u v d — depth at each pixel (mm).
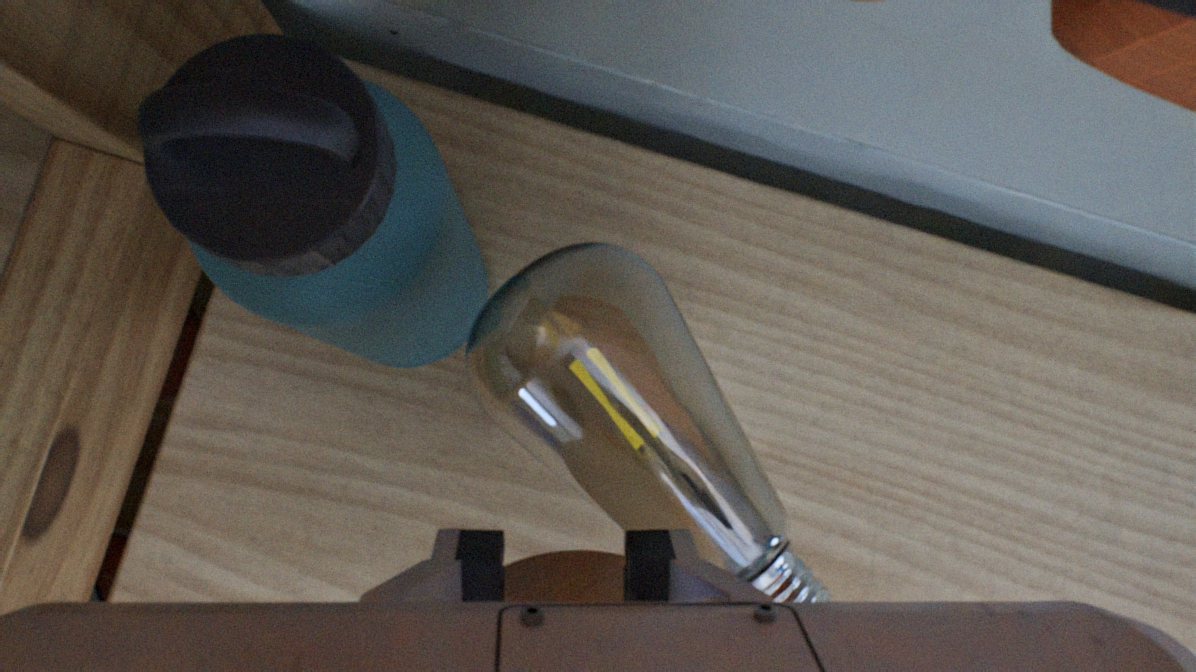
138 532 423
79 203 355
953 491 437
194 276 425
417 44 466
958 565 434
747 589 186
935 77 346
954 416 440
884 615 162
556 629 156
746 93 409
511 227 440
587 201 442
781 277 442
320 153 219
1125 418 442
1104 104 330
